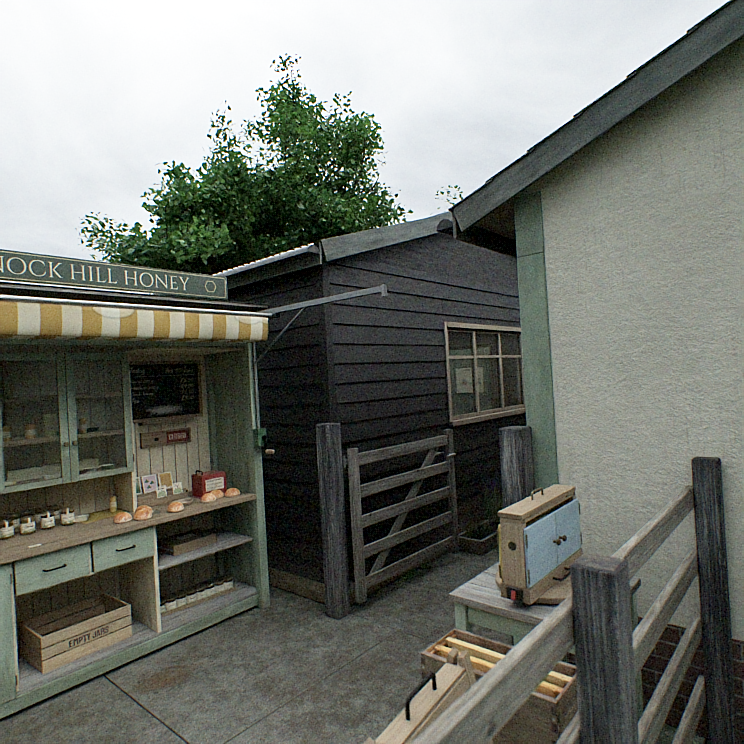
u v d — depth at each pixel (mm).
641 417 2416
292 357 4024
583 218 2560
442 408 4872
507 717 933
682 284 2291
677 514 2001
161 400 3935
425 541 4557
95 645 3092
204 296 3539
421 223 4503
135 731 2535
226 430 4133
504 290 5916
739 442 2173
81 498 3493
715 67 2187
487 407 10217
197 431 4159
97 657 3026
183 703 2738
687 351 2286
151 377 3886
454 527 4571
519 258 2769
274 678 2922
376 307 4212
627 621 1158
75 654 3006
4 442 2944
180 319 3143
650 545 1694
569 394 2632
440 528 4747
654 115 2342
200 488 3809
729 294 2179
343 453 3850
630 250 2424
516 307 6122
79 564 2948
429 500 4343
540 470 2730
